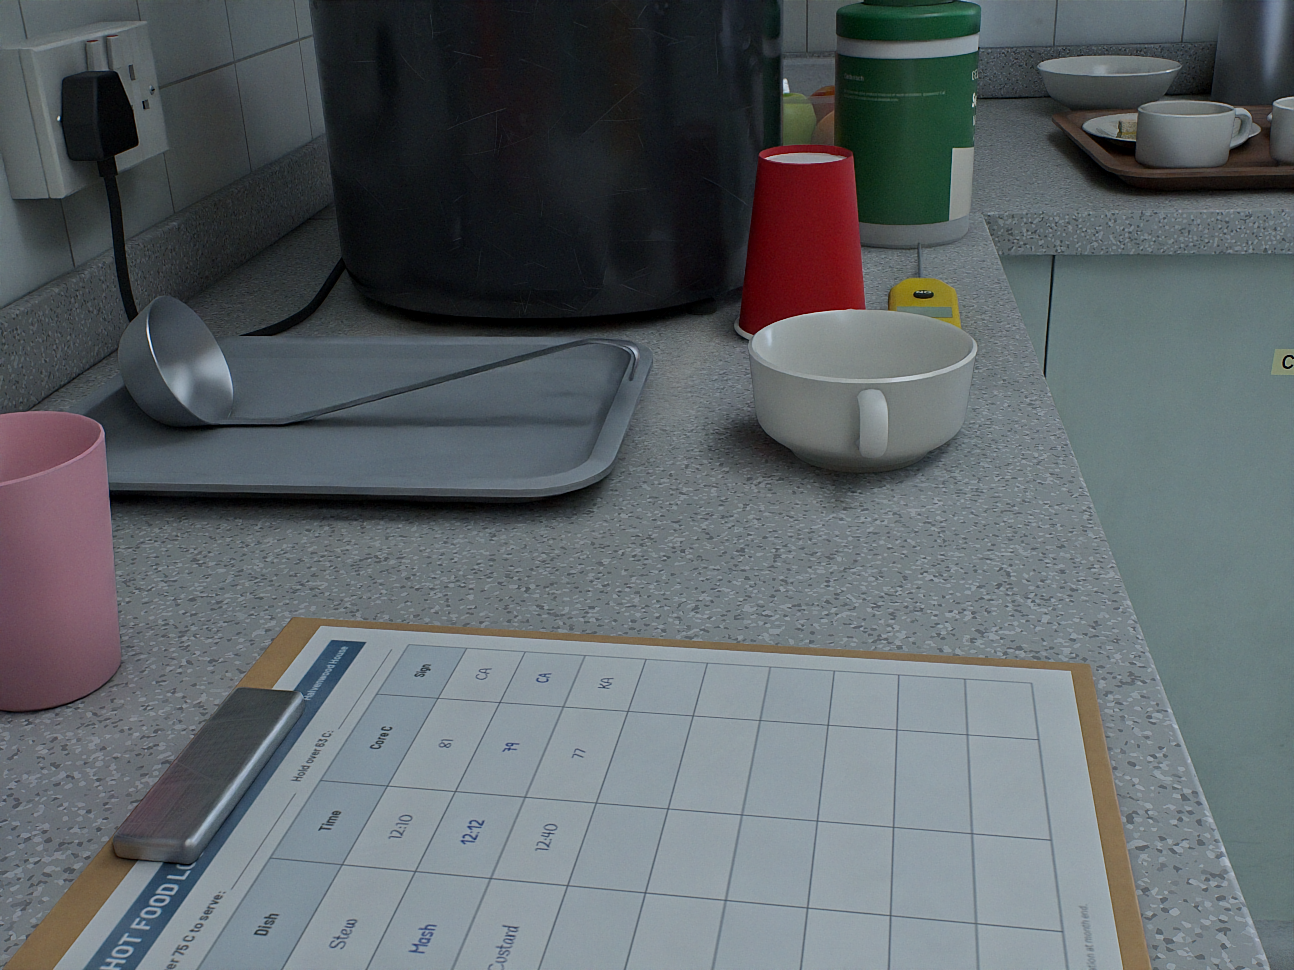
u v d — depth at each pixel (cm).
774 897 41.4
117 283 93.9
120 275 88.0
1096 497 131.9
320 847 44.4
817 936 39.9
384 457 74.1
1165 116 122.9
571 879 42.5
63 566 51.2
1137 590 135.2
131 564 64.5
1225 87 157.6
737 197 93.8
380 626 57.5
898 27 103.1
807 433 68.9
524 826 45.0
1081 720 49.3
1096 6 168.8
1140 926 39.8
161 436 78.2
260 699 50.9
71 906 42.5
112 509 70.3
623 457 73.8
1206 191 123.7
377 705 51.9
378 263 95.2
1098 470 130.8
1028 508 66.1
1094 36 170.2
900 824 44.3
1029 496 67.3
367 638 56.4
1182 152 123.4
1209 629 135.9
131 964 40.0
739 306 97.7
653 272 91.7
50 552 50.6
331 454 74.7
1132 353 125.9
